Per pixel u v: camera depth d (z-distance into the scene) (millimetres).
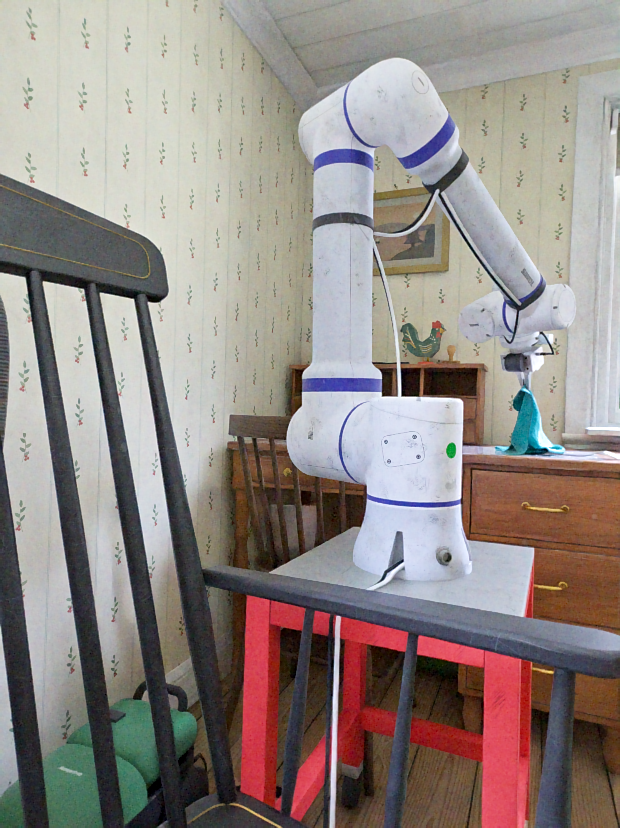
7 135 1025
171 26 1457
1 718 1050
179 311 1516
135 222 1345
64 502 613
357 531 1202
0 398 798
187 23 1520
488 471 1453
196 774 1113
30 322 1077
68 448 637
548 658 459
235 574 688
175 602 1540
